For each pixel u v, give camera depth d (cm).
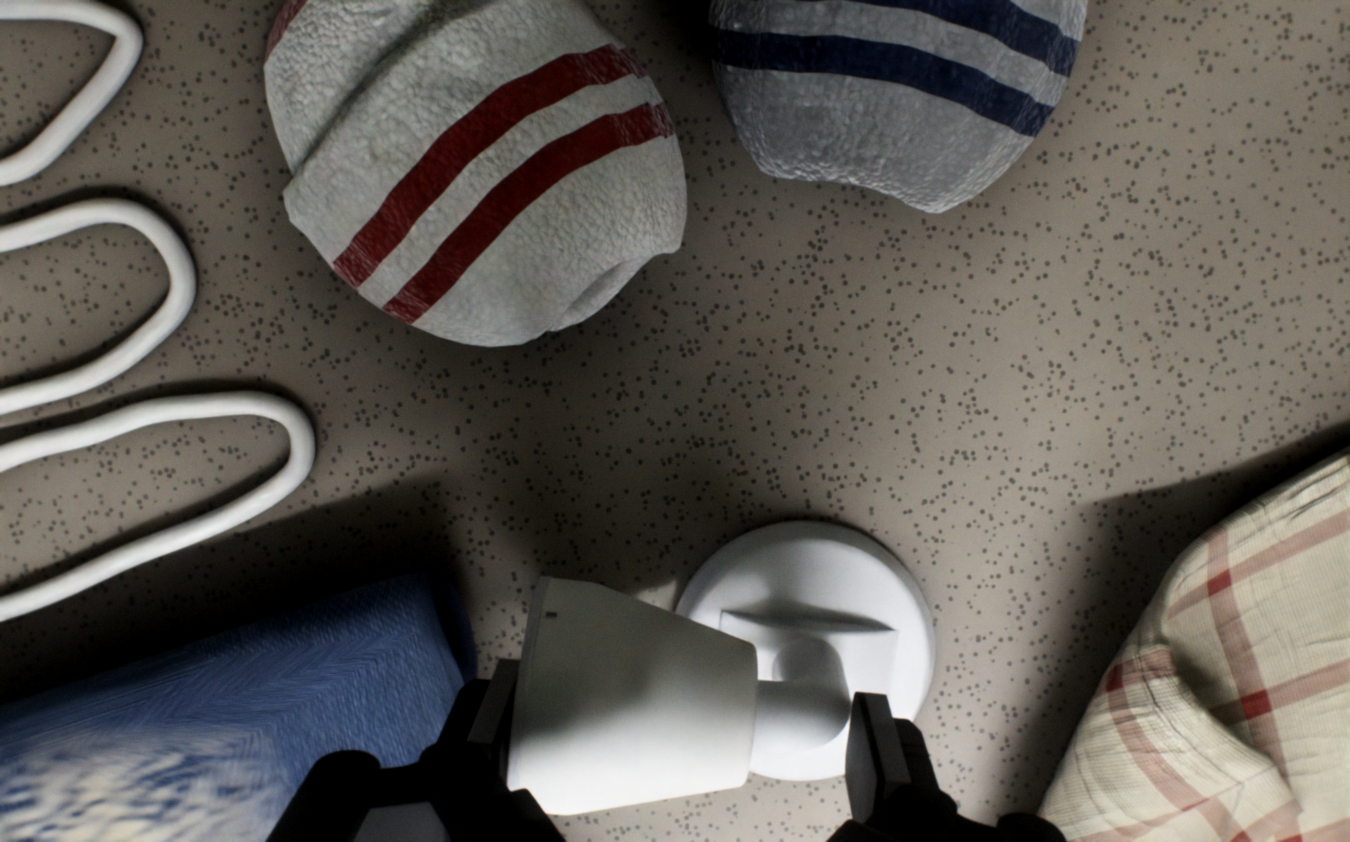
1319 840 30.2
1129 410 28.7
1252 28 27.4
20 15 27.0
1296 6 27.4
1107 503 29.1
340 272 25.0
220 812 26.9
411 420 28.8
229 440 28.9
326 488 29.0
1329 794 30.0
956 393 28.7
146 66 27.6
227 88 27.7
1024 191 28.0
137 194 28.0
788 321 28.4
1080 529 29.1
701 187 28.0
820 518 29.1
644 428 28.8
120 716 26.6
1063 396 28.7
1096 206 28.0
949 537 29.2
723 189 28.0
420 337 28.5
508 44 22.1
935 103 22.1
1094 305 28.4
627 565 29.3
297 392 28.7
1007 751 30.0
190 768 26.7
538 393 28.7
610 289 26.9
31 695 29.8
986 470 28.9
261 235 28.2
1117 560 29.3
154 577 29.4
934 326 28.4
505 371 28.6
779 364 28.6
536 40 22.2
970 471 28.9
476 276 22.7
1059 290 28.3
